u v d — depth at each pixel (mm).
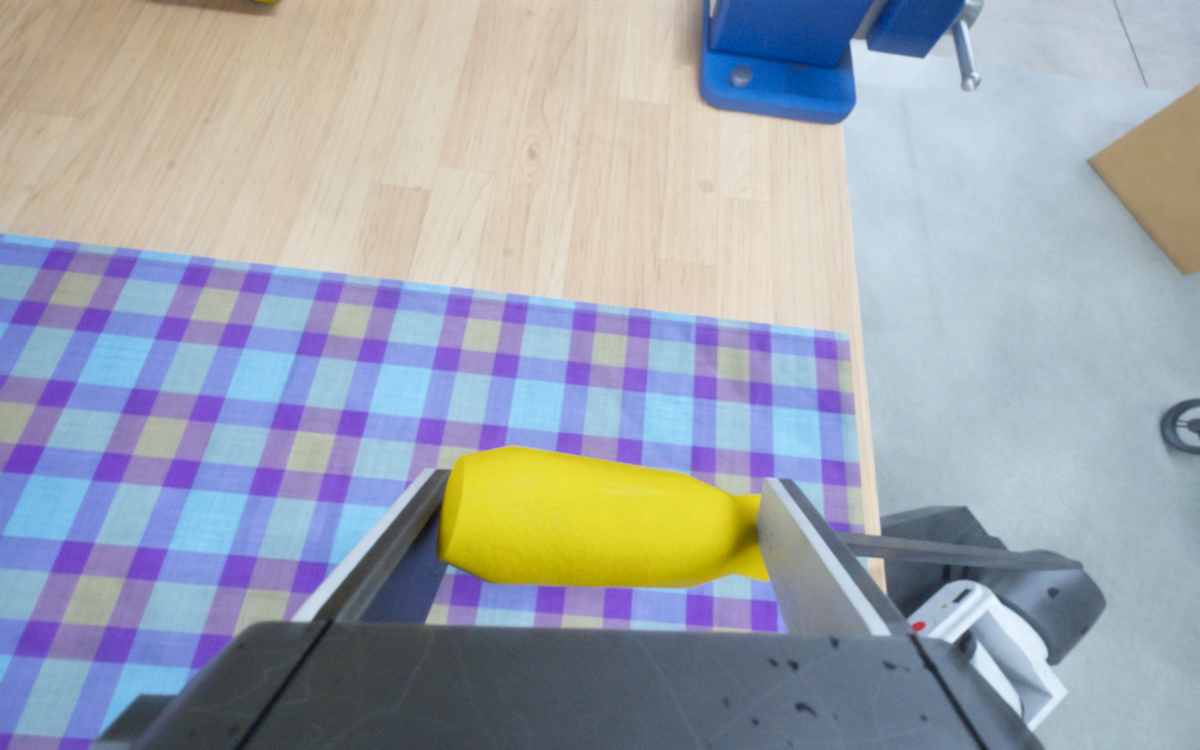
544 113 352
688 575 114
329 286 292
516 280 305
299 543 244
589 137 349
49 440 250
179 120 322
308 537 245
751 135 363
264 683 50
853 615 77
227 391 266
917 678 53
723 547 115
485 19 378
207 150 317
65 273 280
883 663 55
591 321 299
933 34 342
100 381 262
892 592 953
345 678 51
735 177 348
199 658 225
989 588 851
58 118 315
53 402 256
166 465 251
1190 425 1250
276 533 245
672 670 53
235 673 51
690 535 110
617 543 101
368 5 372
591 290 308
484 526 90
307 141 326
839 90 368
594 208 329
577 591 248
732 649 56
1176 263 1508
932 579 968
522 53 370
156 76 333
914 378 1302
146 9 351
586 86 365
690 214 334
